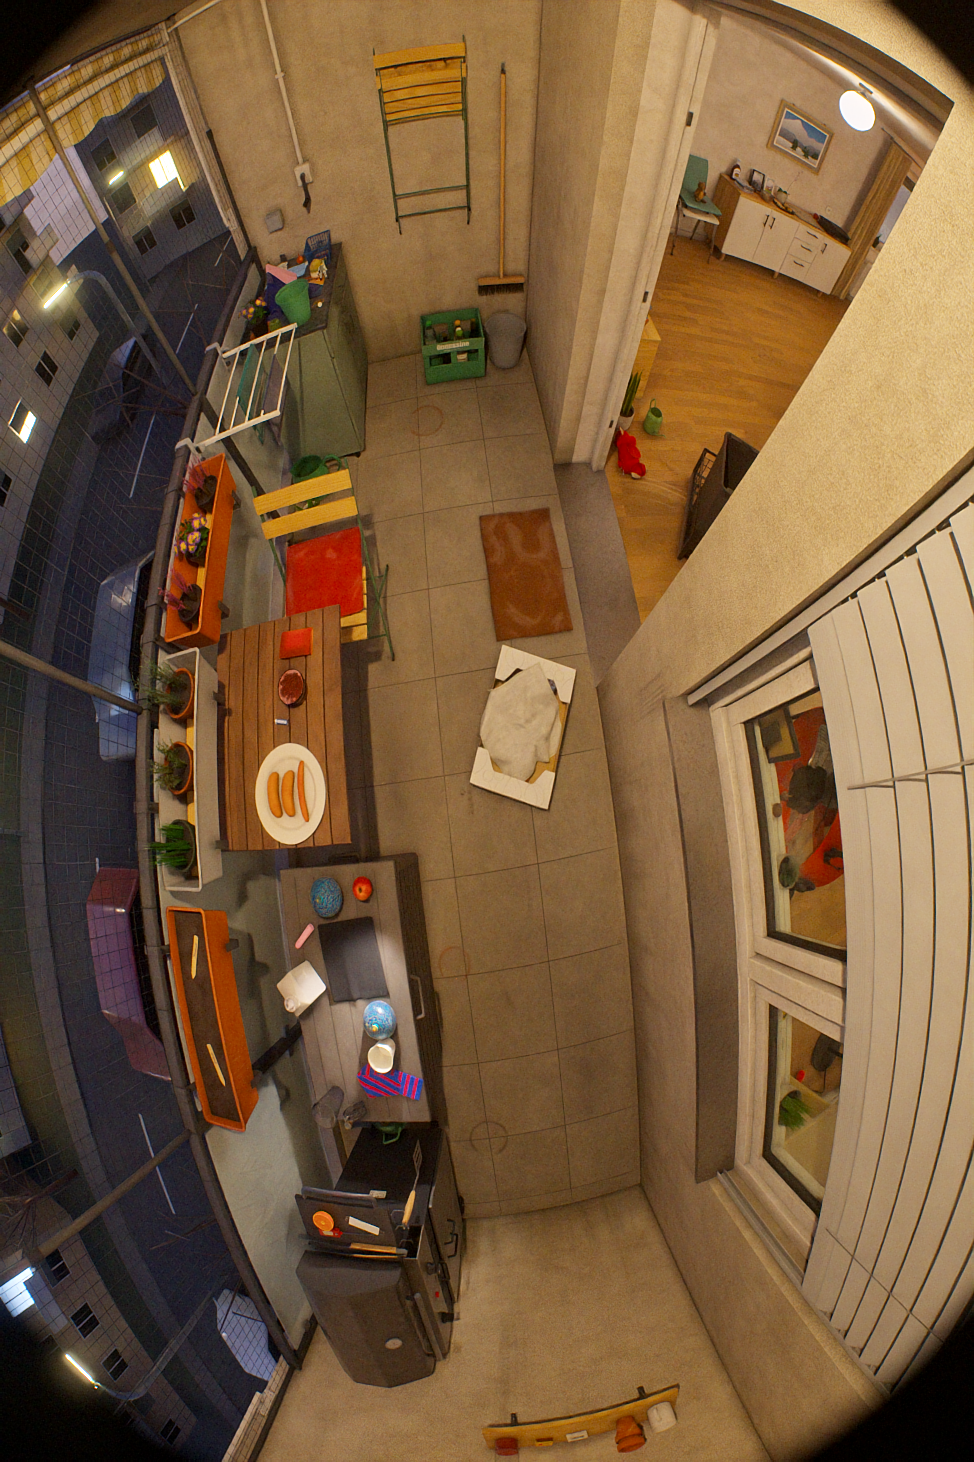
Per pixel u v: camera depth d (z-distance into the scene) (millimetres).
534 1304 941
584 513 2263
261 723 1308
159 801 992
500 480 2310
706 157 2165
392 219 1633
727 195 2356
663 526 2260
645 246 1121
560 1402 456
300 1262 723
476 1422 397
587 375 1754
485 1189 1571
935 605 330
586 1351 662
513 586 2172
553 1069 1722
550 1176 1586
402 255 1854
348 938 1324
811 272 2705
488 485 2303
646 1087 1550
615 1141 1622
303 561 1685
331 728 1306
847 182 1737
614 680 1773
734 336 2675
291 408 1865
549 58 810
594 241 1138
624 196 960
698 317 2701
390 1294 686
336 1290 645
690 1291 783
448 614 2153
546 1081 1709
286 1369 480
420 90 969
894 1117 303
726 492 1658
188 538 1097
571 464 2330
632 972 1776
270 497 1436
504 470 2324
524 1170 1598
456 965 1832
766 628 719
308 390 1800
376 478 2323
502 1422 395
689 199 2420
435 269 1982
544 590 2166
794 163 1863
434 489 2301
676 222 2633
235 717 1311
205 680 1124
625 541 2237
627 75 556
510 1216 1512
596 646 2114
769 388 2557
